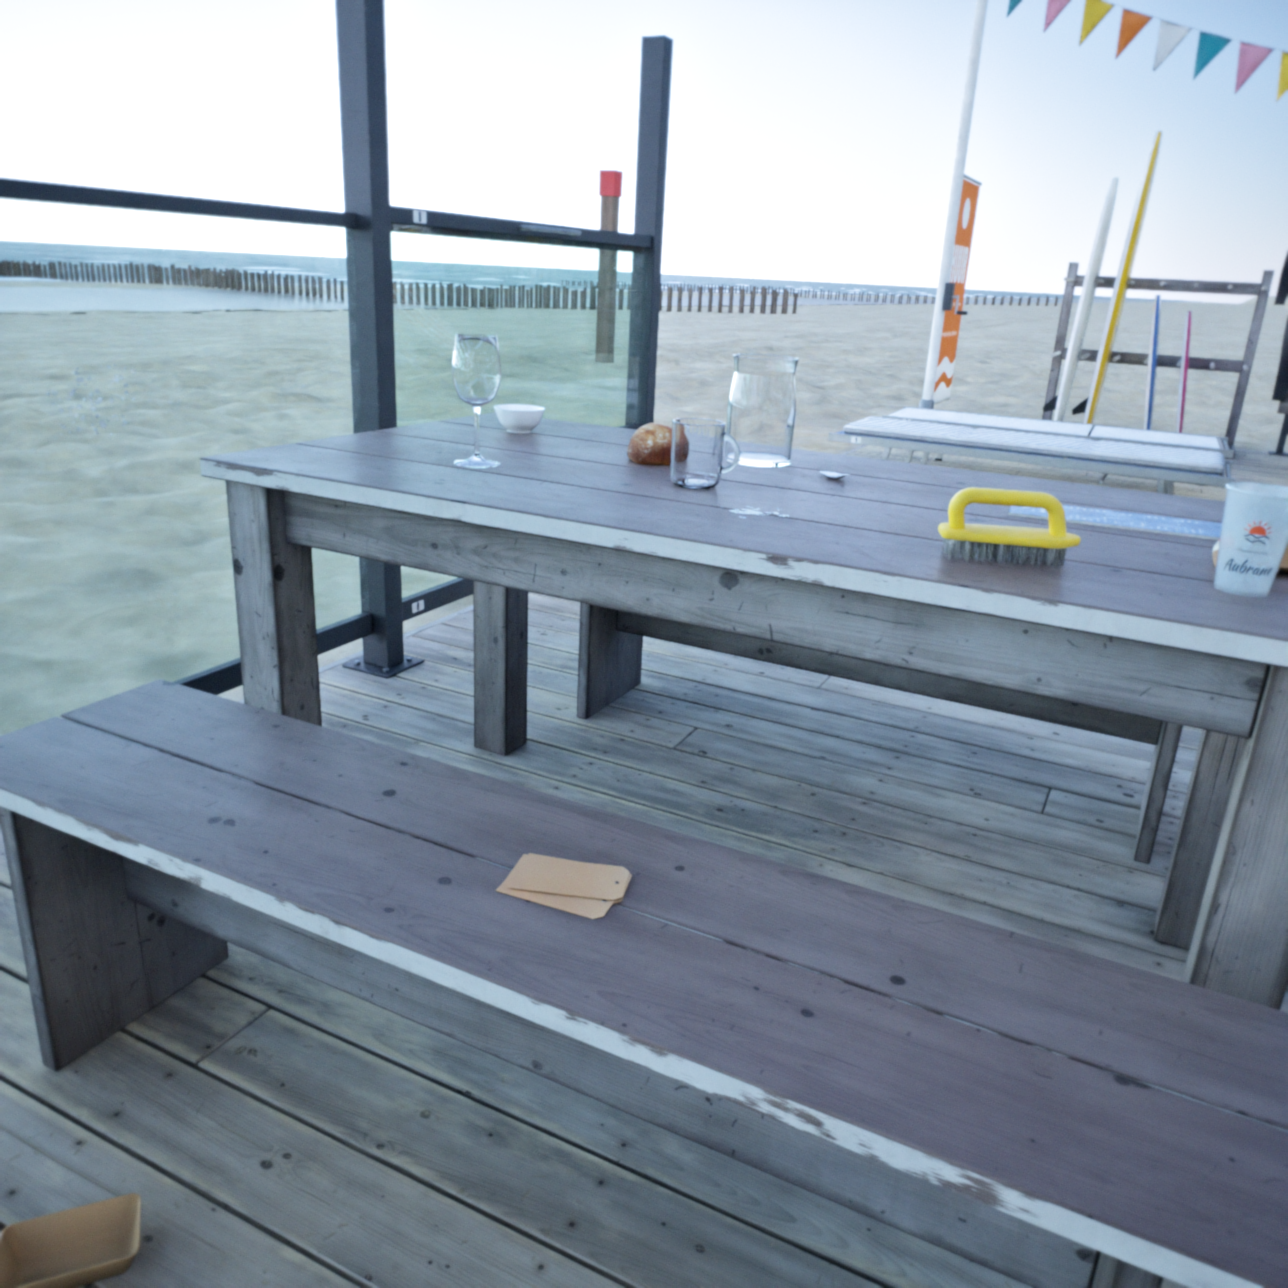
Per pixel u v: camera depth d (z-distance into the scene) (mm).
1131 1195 768
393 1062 1500
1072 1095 861
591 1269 1208
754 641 2527
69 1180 1276
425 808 1261
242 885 1097
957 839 2170
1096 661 1167
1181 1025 951
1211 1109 854
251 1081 1443
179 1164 1306
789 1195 1307
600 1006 937
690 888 1125
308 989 1630
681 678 2968
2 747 1359
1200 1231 742
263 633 1728
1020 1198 772
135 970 1526
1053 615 1121
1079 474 6653
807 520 1432
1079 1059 906
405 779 1329
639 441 1772
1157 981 1011
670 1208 1280
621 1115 1417
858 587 1211
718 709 2773
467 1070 1482
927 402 7405
